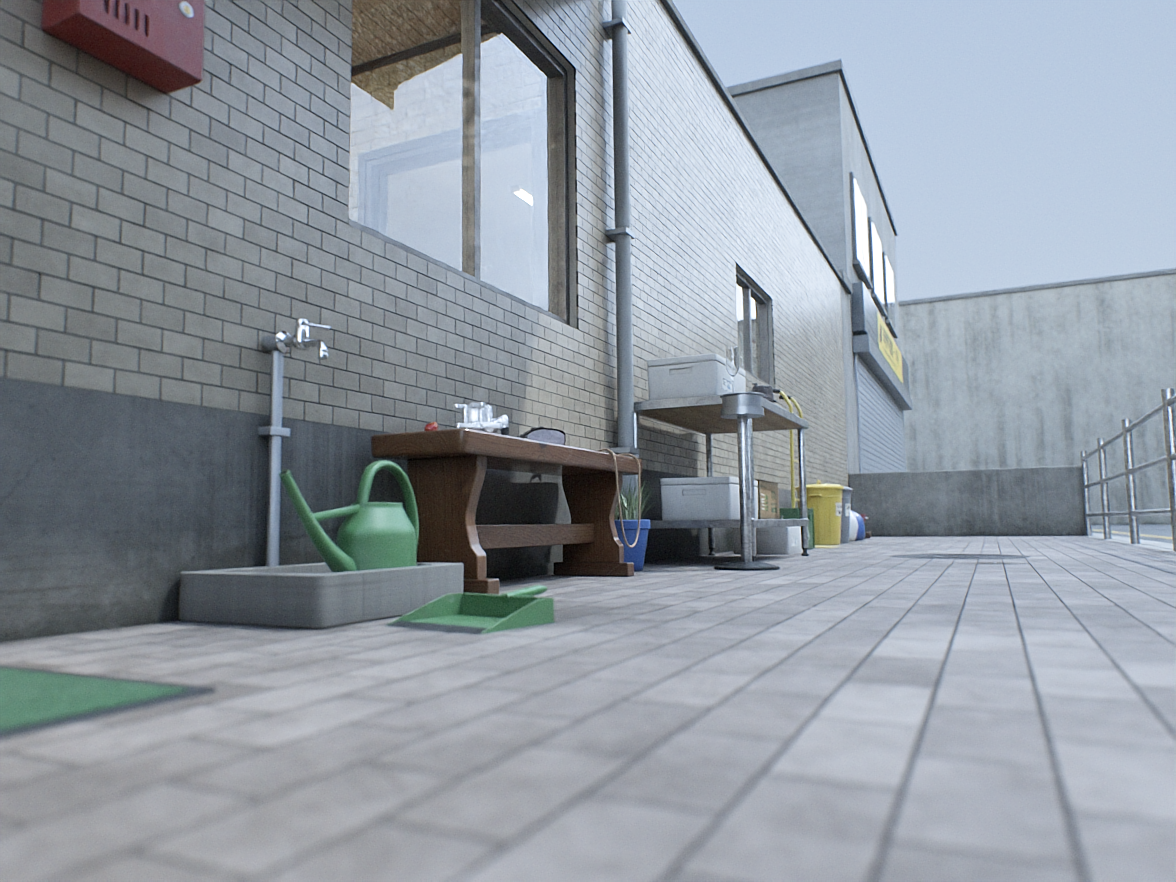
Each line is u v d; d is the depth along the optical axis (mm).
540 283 3756
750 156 6390
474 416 2525
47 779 635
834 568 3328
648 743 719
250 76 1970
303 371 2075
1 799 589
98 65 1626
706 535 4909
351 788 605
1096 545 5750
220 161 1879
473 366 2768
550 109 3605
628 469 3010
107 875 458
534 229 3807
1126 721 778
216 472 1819
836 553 4853
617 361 3772
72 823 540
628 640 1351
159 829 527
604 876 449
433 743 727
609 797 578
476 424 2500
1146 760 652
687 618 1652
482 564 2183
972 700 875
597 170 3766
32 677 1050
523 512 3003
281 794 593
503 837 507
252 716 839
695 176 5095
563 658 1178
